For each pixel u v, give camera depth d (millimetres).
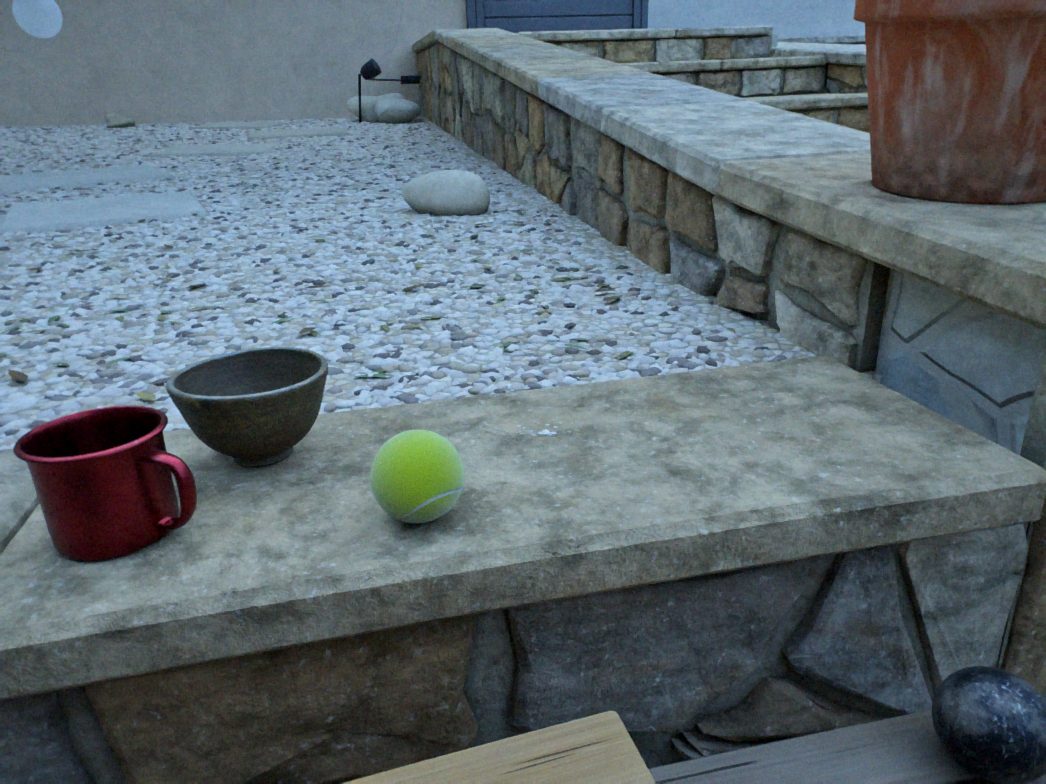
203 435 604
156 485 527
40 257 1600
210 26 4757
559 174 1973
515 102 2402
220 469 640
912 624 665
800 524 555
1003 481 588
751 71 3362
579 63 2326
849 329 887
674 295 1229
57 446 543
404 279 1377
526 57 2511
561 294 1258
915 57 760
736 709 649
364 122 4678
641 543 529
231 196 2257
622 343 1002
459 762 437
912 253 727
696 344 995
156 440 525
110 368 977
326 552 518
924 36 744
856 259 851
